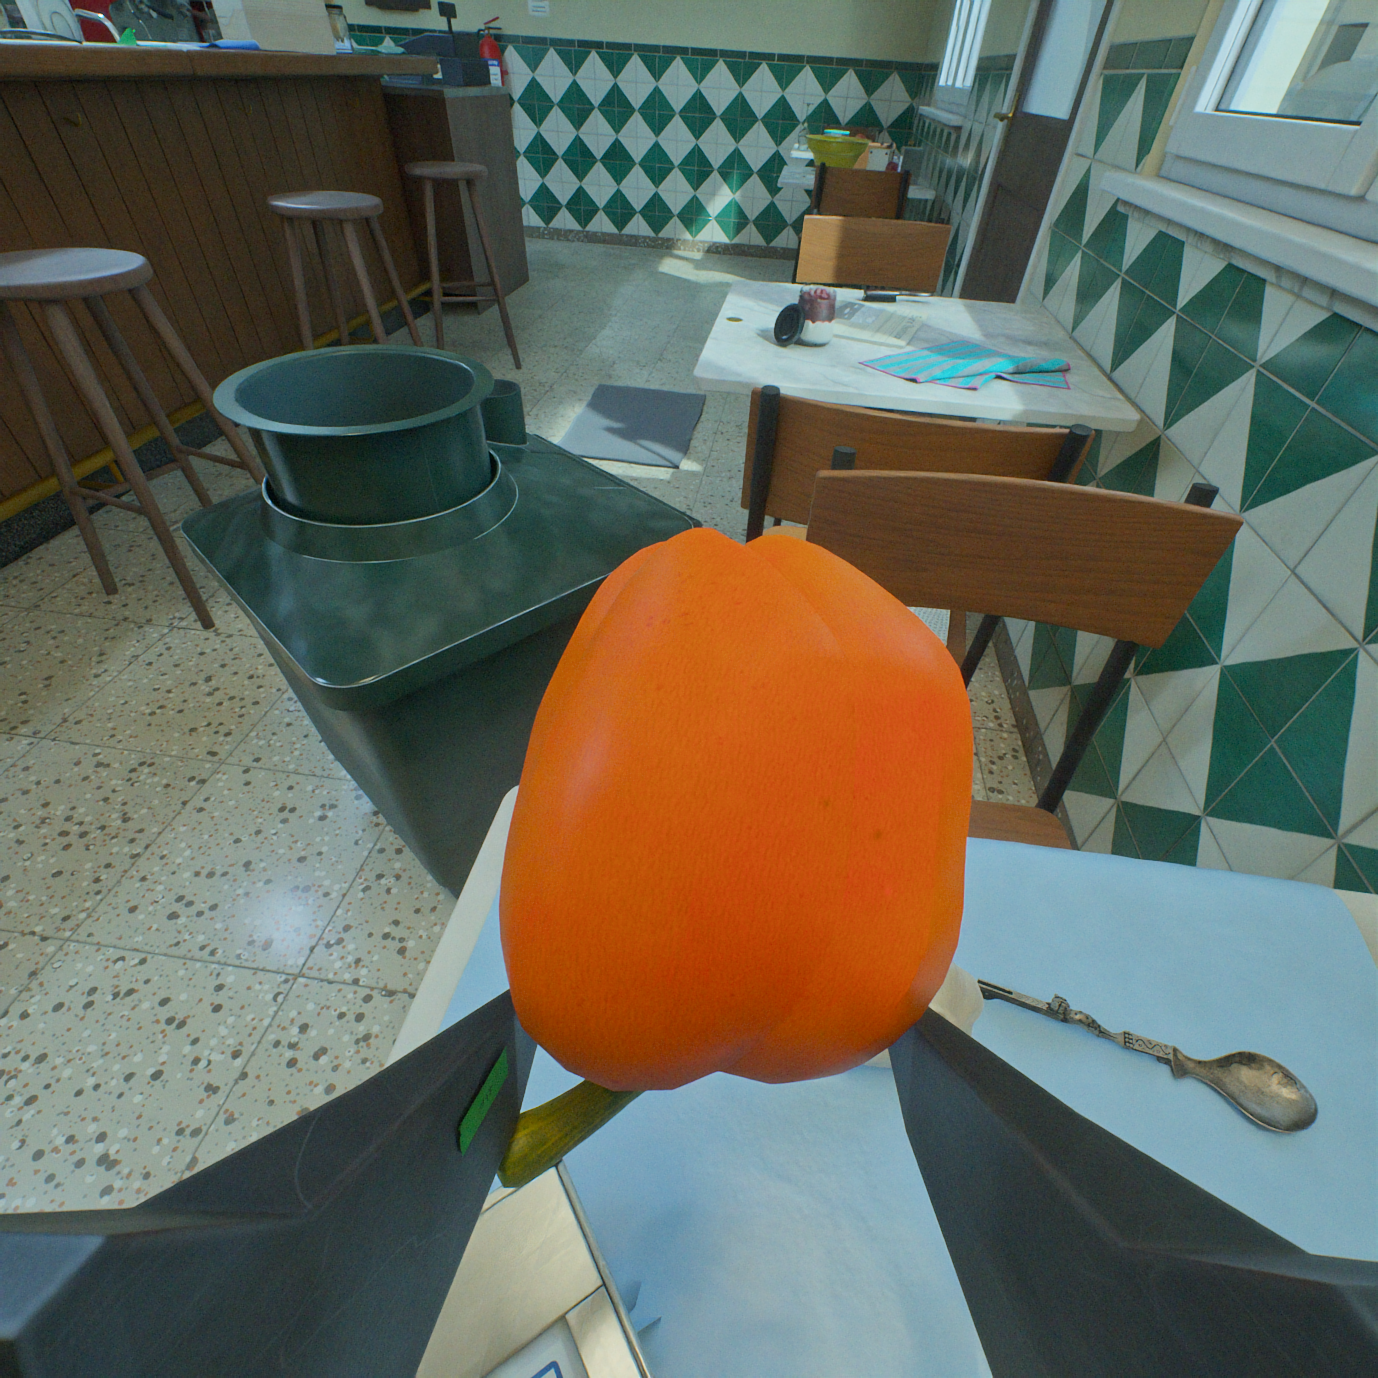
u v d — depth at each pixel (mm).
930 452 751
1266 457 899
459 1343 190
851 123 4789
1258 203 1033
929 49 4386
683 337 3733
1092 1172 69
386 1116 75
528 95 4911
